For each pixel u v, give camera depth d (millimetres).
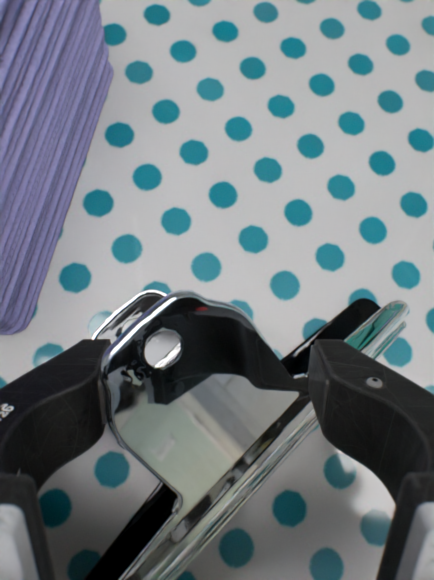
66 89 145
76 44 145
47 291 165
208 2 202
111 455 154
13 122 116
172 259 172
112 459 153
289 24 203
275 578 149
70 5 134
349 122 193
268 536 151
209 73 193
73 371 121
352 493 157
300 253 177
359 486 158
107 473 152
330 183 185
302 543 152
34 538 75
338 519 154
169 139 184
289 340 168
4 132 114
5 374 157
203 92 191
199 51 196
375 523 155
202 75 193
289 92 194
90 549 146
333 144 190
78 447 122
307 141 189
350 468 159
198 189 180
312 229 180
